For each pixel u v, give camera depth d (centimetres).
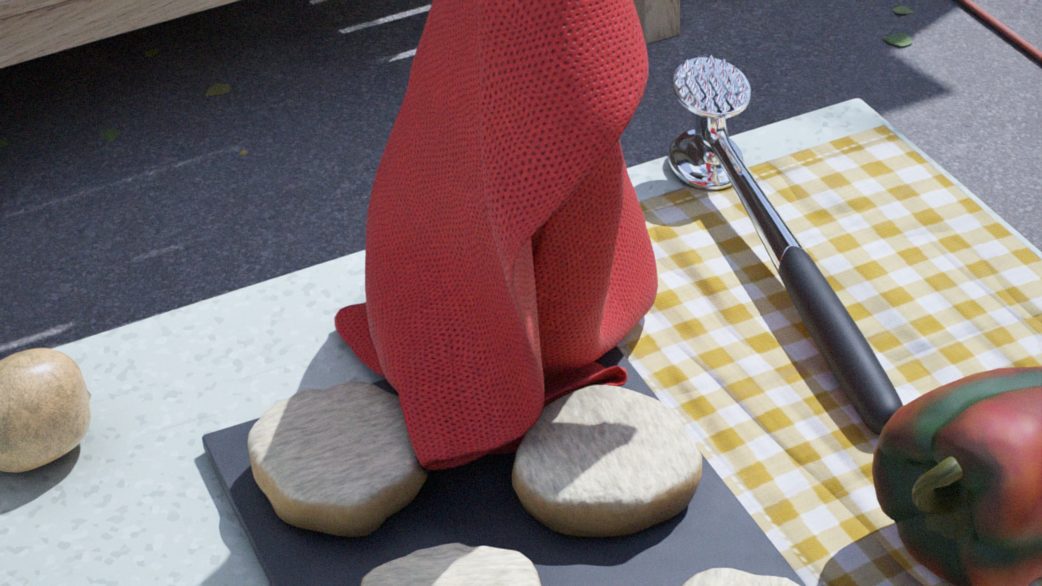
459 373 76.3
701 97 91.2
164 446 81.1
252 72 253.2
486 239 75.3
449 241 77.7
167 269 220.7
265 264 220.6
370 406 77.5
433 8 73.7
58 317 214.6
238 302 88.5
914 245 89.5
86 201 232.0
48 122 246.3
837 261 88.8
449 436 75.0
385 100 246.3
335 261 90.6
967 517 70.2
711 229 91.2
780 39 254.1
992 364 82.7
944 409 70.8
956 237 89.9
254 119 244.3
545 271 74.1
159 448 81.0
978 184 227.0
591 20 61.8
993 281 87.2
